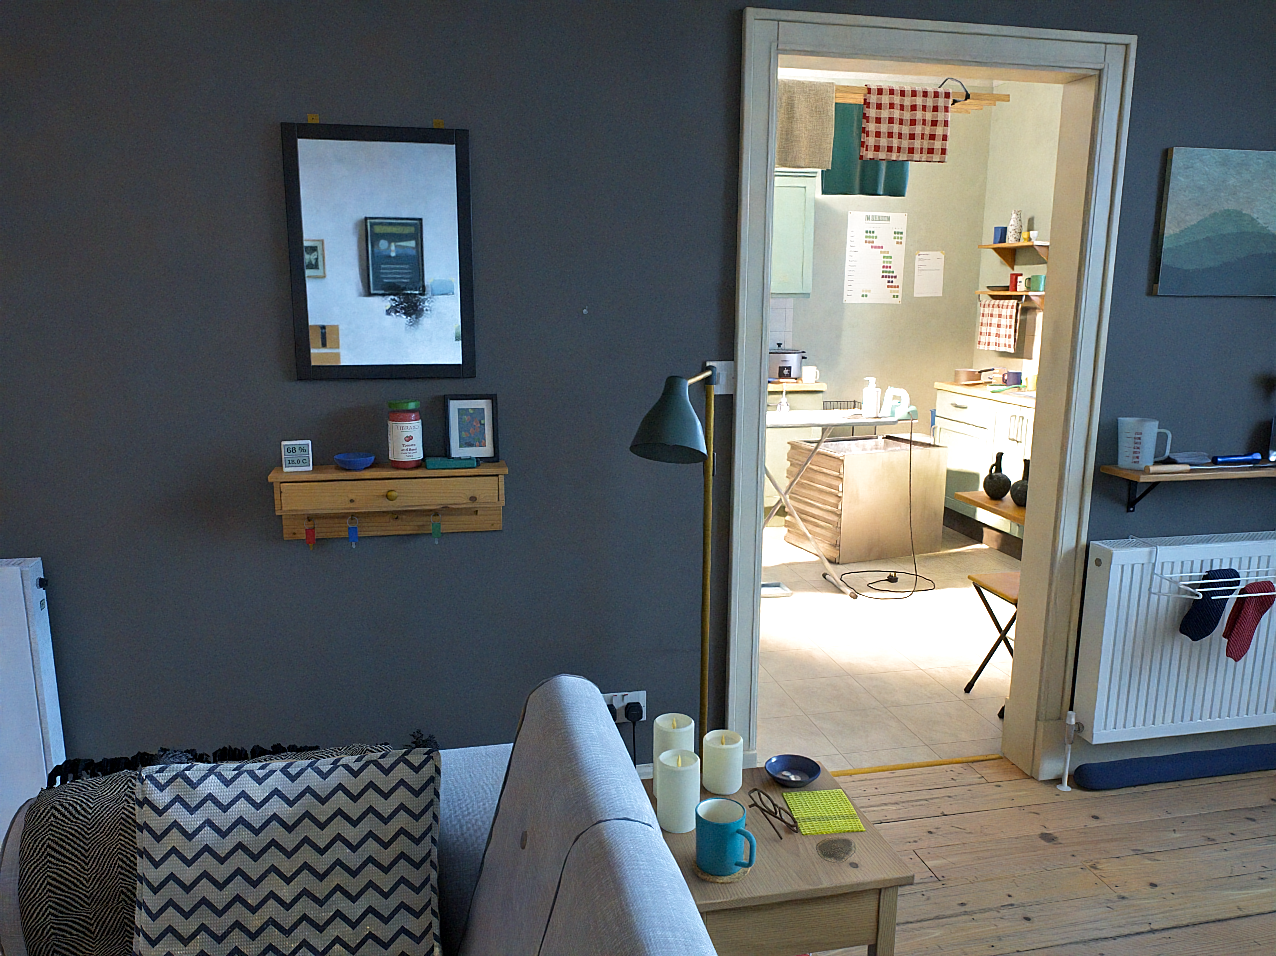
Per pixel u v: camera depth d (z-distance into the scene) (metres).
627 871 1.008
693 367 2.552
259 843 1.377
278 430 2.357
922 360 6.756
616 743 1.317
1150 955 2.234
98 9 2.105
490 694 2.609
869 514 5.390
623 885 0.986
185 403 2.300
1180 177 2.725
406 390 2.404
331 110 2.243
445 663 2.565
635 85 2.379
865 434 6.773
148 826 1.378
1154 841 2.695
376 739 2.565
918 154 4.384
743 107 2.421
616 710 2.679
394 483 2.319
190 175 2.207
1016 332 6.034
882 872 1.599
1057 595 2.916
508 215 2.375
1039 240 6.059
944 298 6.700
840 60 2.498
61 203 2.162
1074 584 2.918
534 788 1.323
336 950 1.367
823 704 3.565
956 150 6.507
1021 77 2.683
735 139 2.458
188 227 2.227
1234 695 2.993
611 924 0.942
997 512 3.345
